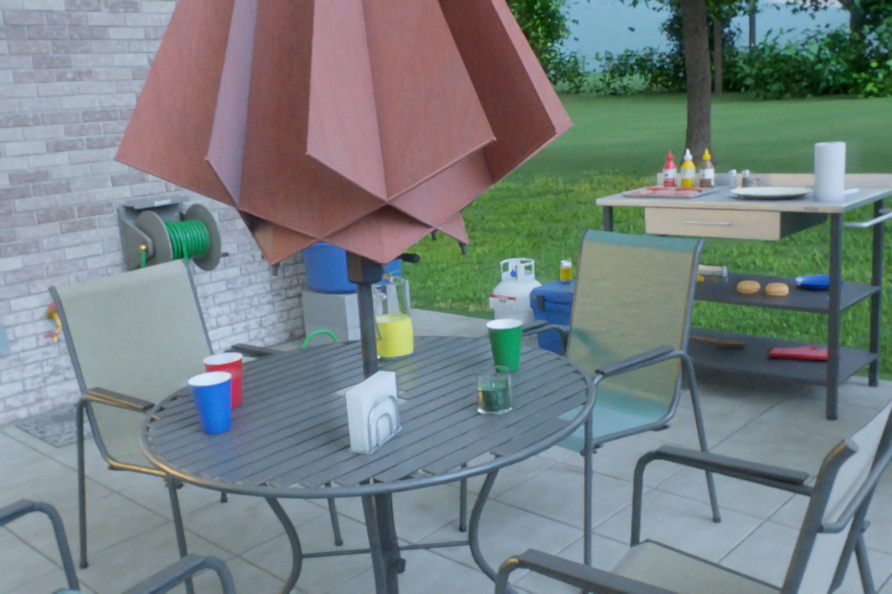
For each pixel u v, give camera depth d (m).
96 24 4.499
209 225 4.702
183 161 1.821
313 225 1.843
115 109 4.615
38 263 4.406
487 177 1.980
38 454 3.953
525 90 1.793
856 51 48.351
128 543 3.050
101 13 4.520
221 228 5.142
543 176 15.452
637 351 2.893
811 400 3.929
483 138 1.638
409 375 2.298
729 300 3.892
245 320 5.331
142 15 4.672
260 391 2.255
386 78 1.745
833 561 1.539
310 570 2.786
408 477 1.694
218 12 1.811
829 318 3.605
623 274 2.956
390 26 1.732
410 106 1.719
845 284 4.012
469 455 1.754
